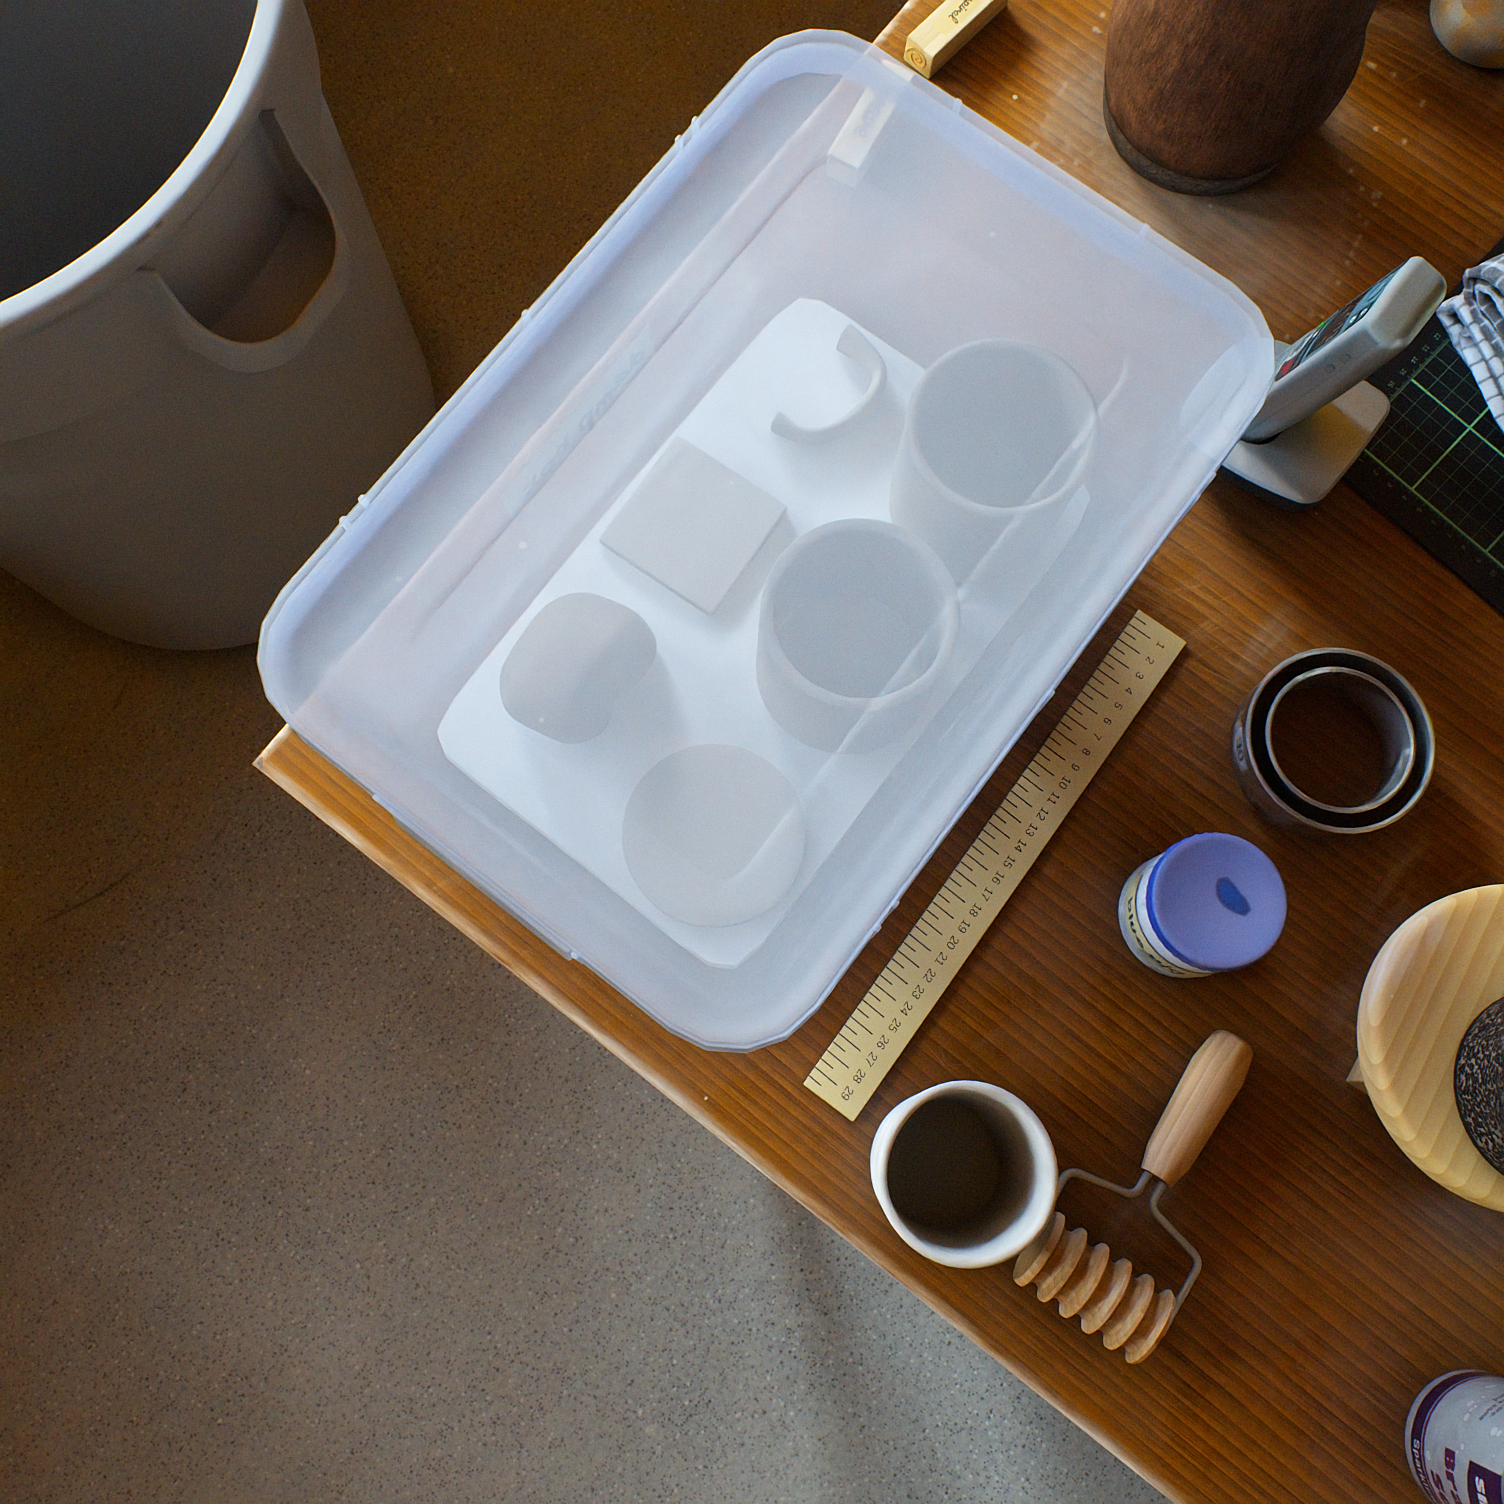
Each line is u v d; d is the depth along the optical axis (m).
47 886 1.504
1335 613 0.792
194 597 1.390
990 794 0.769
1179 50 0.745
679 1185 1.441
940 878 0.758
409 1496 1.377
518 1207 1.436
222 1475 1.380
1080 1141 0.729
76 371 0.973
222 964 1.487
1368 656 0.754
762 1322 1.413
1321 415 0.776
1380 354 0.661
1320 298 0.835
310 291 1.045
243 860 1.511
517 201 1.685
